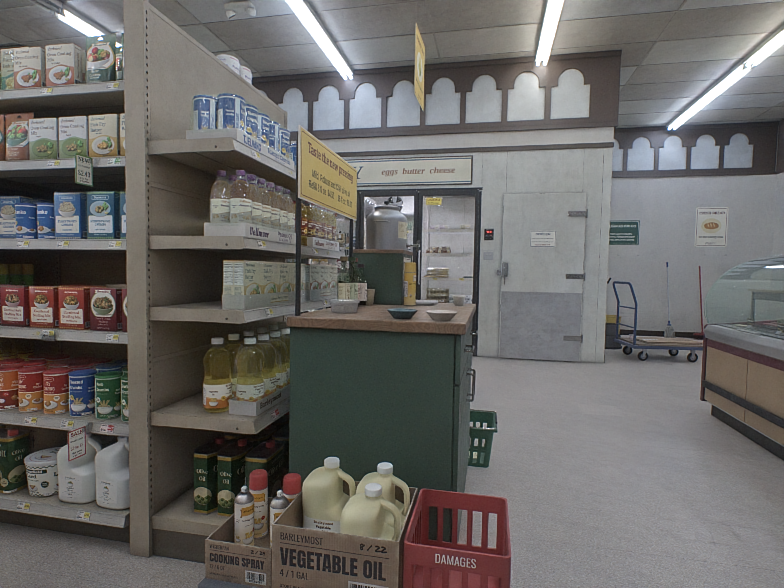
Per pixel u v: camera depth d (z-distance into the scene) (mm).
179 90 1768
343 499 1408
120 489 1703
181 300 1815
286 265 1943
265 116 1820
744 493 2260
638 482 2360
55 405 1830
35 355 2153
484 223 5796
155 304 1674
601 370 5160
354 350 1524
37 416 1810
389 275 2194
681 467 2557
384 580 1146
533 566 1663
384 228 2219
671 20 4723
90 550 1710
